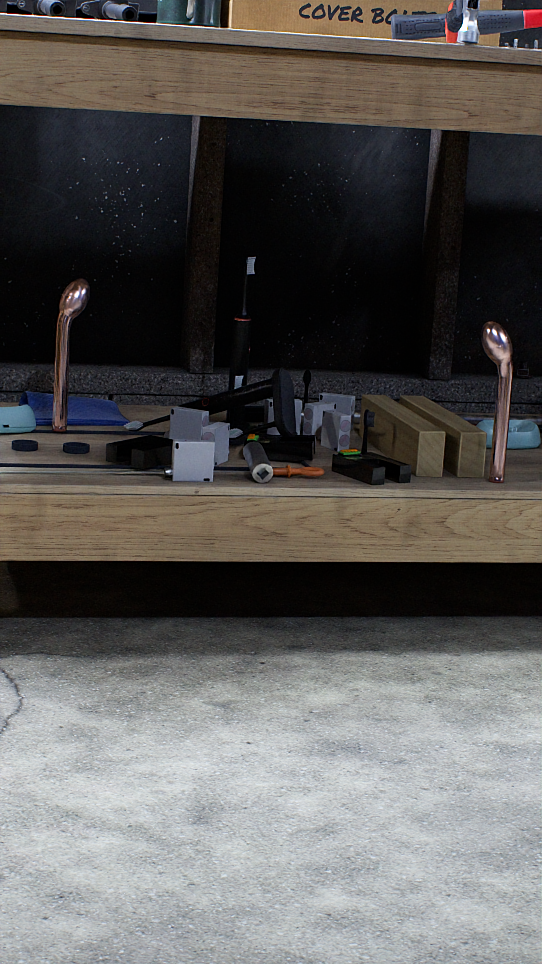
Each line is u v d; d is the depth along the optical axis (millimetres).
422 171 3250
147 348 3211
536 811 2054
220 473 2602
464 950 1710
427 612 2809
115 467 2590
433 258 3216
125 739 2197
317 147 3201
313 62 2426
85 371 3108
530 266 3329
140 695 2355
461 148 3163
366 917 1766
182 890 1799
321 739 2238
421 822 2003
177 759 2143
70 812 1971
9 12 2637
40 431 2807
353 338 3286
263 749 2192
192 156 3140
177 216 3174
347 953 1690
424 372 3257
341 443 2800
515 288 3331
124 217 3155
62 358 2780
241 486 2528
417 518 2588
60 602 2741
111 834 1921
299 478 2602
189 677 2437
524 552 2633
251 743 2210
